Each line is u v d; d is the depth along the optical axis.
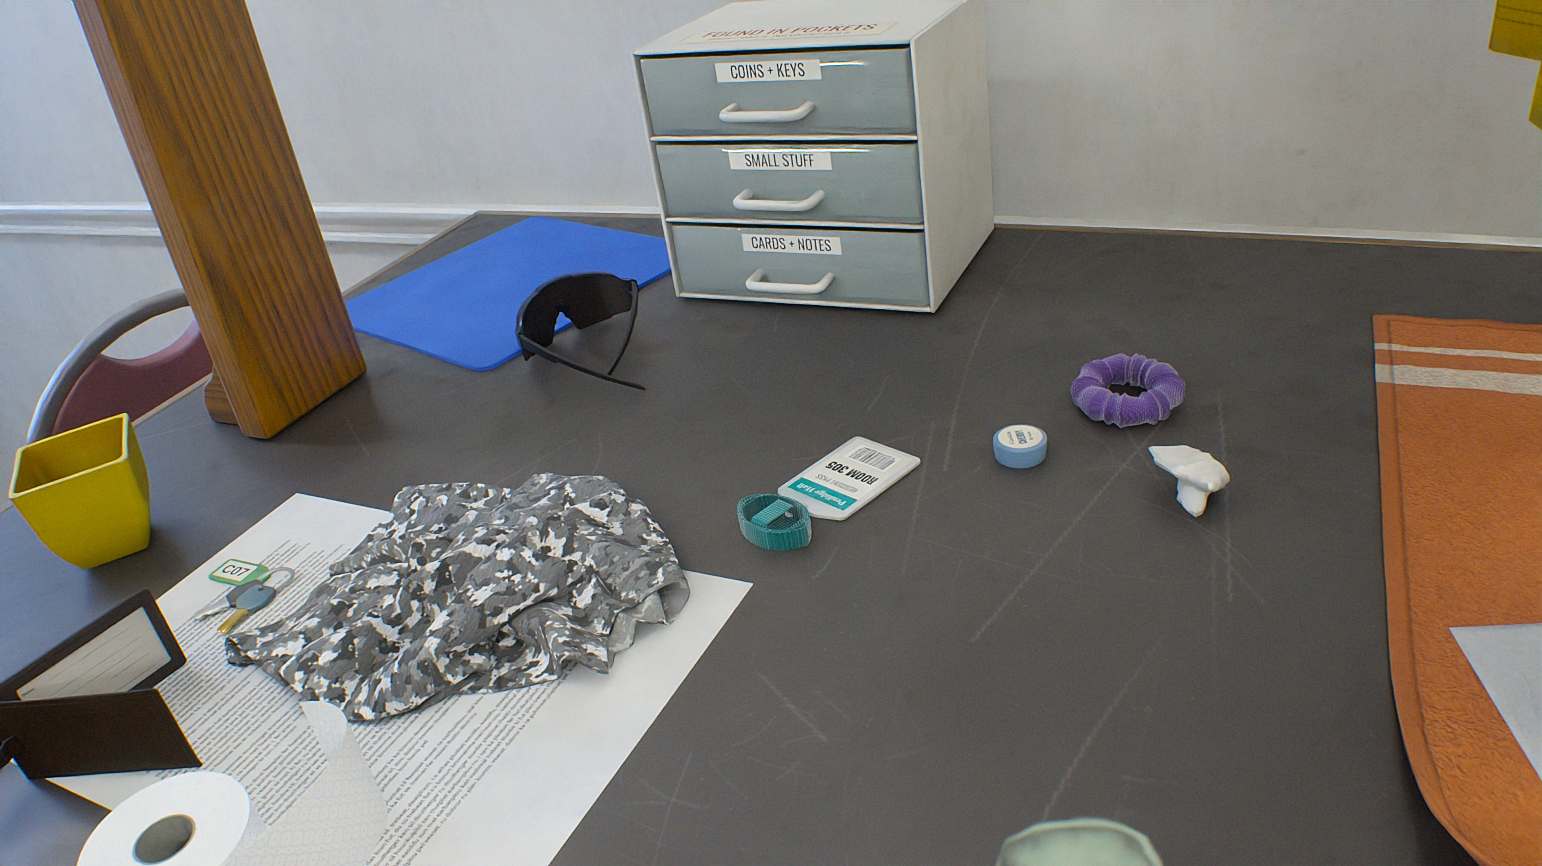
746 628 0.693
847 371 0.964
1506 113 0.975
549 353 1.004
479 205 1.524
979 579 0.703
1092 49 1.099
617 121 1.370
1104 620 0.655
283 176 0.975
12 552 0.890
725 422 0.917
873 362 0.972
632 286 1.093
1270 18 1.018
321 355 1.038
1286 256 1.049
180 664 0.726
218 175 0.915
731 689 0.648
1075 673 0.622
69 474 0.872
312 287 1.020
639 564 0.726
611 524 0.770
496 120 1.444
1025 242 1.157
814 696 0.634
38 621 0.799
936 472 0.813
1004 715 0.602
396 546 0.776
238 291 0.946
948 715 0.608
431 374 1.074
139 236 1.868
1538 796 0.501
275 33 1.522
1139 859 0.513
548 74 1.375
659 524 0.803
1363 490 0.726
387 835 0.584
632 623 0.689
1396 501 0.707
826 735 0.607
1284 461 0.766
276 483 0.930
